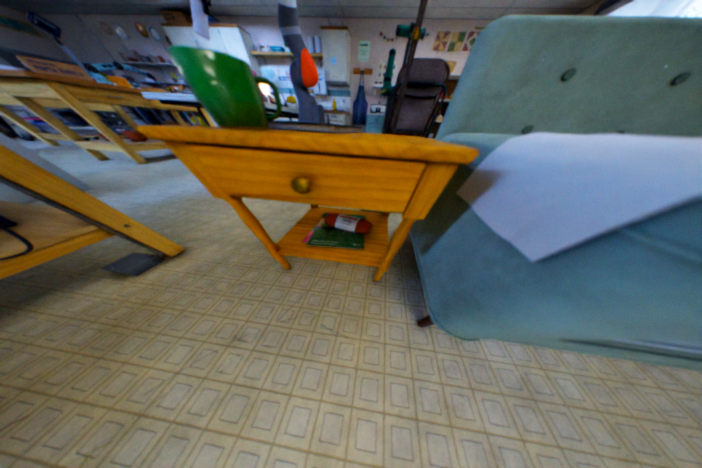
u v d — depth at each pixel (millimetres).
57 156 1853
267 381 343
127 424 286
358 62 2728
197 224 833
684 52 330
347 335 428
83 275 539
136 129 2693
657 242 90
